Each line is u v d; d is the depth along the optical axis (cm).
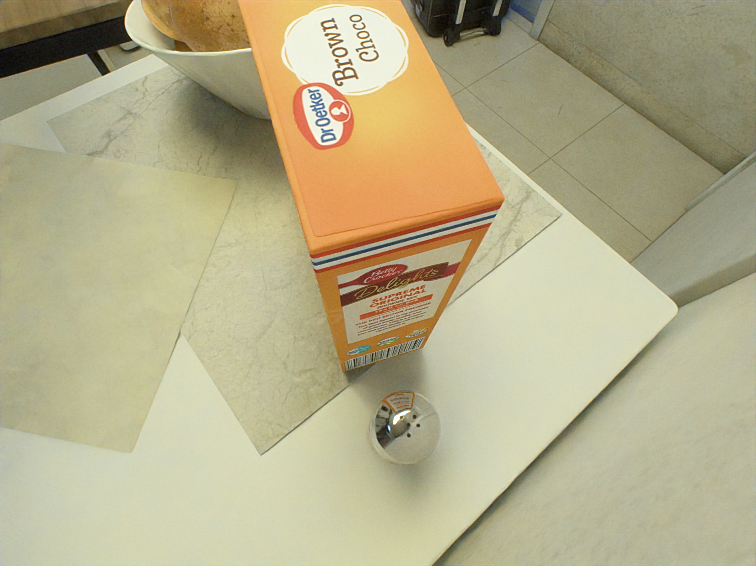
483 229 13.1
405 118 12.8
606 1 126.2
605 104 139.1
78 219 31.8
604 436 23.7
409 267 14.0
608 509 17.0
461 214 11.6
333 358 27.7
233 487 24.6
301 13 14.7
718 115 120.3
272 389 26.8
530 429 26.4
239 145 35.1
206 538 23.6
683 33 115.5
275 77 13.4
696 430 17.2
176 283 29.6
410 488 24.8
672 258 64.4
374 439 18.6
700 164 129.3
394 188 11.7
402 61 13.8
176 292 29.3
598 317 29.7
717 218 65.5
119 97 37.0
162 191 32.9
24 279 29.7
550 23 143.9
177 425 26.0
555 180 125.5
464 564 23.0
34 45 39.3
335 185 11.6
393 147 12.3
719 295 30.3
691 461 15.6
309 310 29.1
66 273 30.0
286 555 23.3
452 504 24.6
